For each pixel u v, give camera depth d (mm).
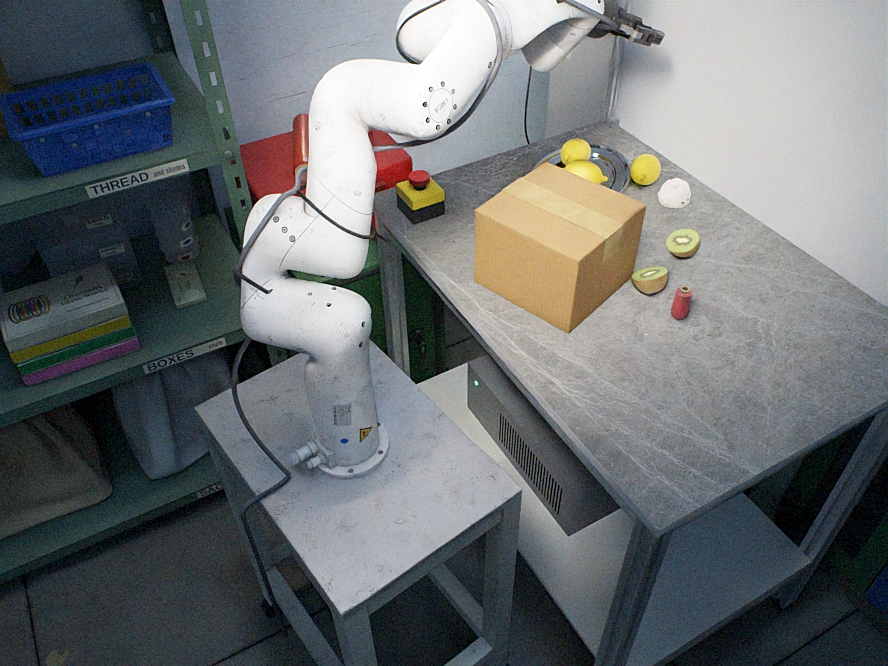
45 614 1753
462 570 1820
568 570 1566
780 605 1725
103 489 1829
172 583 1805
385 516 1112
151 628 1727
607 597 1523
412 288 1893
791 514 1780
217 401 1274
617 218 1193
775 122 1325
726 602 1513
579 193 1244
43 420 1701
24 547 1765
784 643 1686
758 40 1295
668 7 1445
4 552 1756
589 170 1474
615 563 1576
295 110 1897
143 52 1639
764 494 1874
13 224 1726
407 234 1419
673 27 1452
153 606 1764
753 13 1285
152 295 1707
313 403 1082
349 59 1885
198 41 1222
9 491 1733
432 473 1165
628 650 1279
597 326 1237
